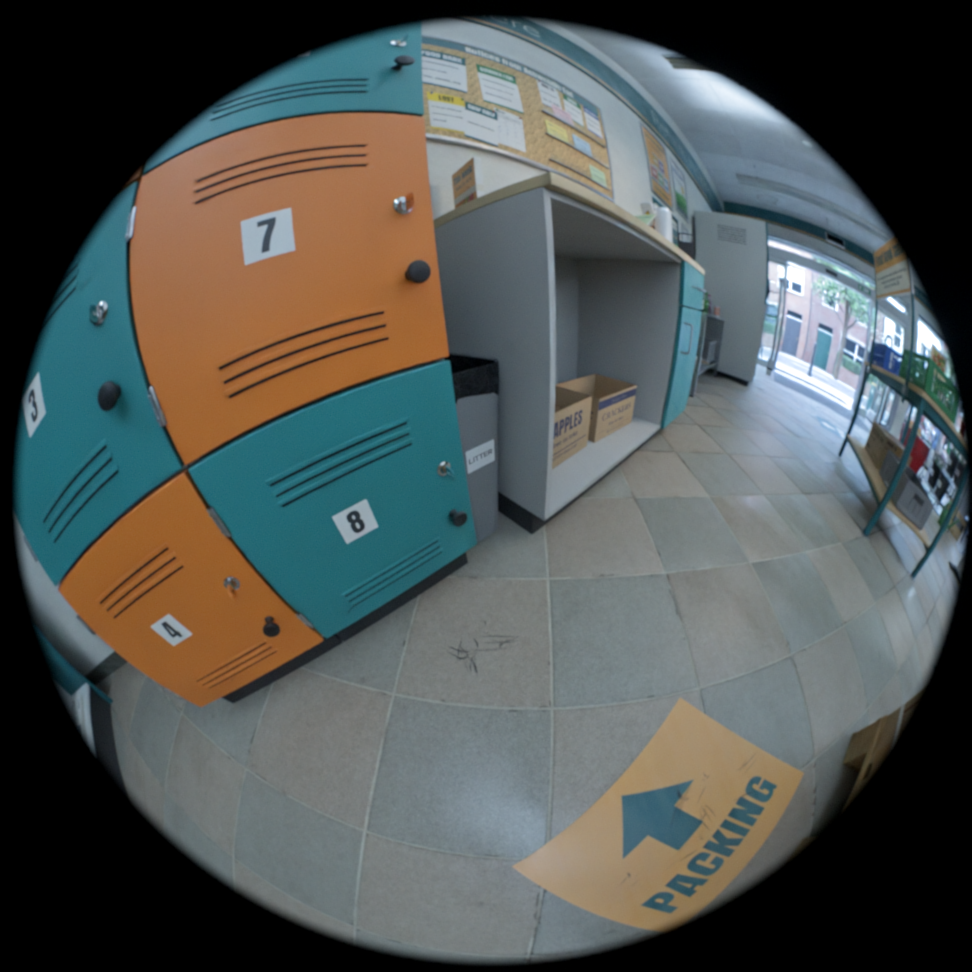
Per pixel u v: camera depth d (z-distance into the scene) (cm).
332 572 42.3
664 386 104.3
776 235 173.5
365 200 20.5
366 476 39.9
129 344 10.0
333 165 14.8
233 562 29.4
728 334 202.1
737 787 19.7
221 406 22.2
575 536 82.4
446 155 47.4
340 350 29.4
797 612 46.2
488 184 61.5
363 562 46.0
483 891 13.3
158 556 20.1
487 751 39.4
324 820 22.9
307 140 10.0
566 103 41.5
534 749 39.1
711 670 44.1
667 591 63.3
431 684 51.3
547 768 35.6
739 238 130.8
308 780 29.9
